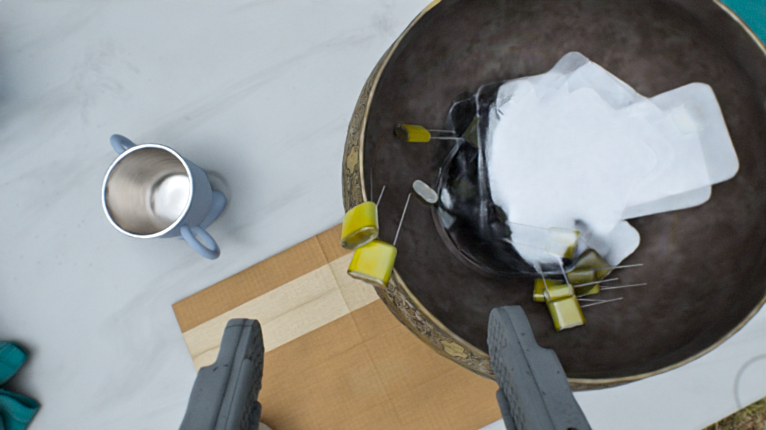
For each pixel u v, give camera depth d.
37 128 0.472
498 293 0.363
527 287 0.370
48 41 0.484
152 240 0.445
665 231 0.338
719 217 0.311
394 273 0.236
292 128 0.448
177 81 0.465
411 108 0.357
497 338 0.182
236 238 0.438
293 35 0.460
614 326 0.322
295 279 0.424
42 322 0.444
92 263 0.448
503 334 0.174
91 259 0.448
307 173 0.441
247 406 0.163
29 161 0.468
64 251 0.452
